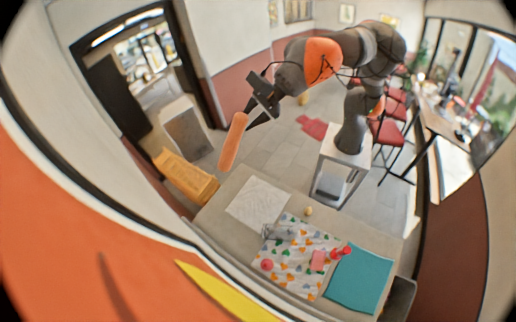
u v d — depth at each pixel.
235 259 0.711
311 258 0.665
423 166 1.782
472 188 0.652
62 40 0.411
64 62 0.458
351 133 0.923
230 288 0.280
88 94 0.927
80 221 0.086
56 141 0.123
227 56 2.012
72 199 0.093
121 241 0.133
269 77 3.102
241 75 2.428
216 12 1.478
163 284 0.130
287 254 0.697
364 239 0.682
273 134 2.547
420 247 1.151
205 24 1.471
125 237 0.149
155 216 0.411
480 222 0.443
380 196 1.682
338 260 0.647
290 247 0.712
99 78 1.702
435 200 1.194
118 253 0.109
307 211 0.782
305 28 3.905
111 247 0.106
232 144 0.504
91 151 0.282
